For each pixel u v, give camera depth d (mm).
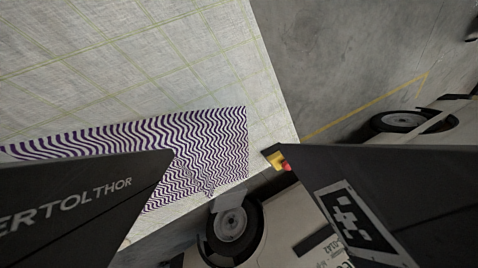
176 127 231
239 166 362
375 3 1060
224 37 197
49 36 139
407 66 1701
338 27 1046
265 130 330
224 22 188
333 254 928
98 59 160
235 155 334
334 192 55
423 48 1630
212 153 302
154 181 73
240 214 1447
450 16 1506
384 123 1823
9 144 169
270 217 1281
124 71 175
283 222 1207
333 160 55
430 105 1830
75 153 201
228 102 253
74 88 165
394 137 1570
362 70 1415
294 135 385
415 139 1464
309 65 1127
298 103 1309
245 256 1134
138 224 332
